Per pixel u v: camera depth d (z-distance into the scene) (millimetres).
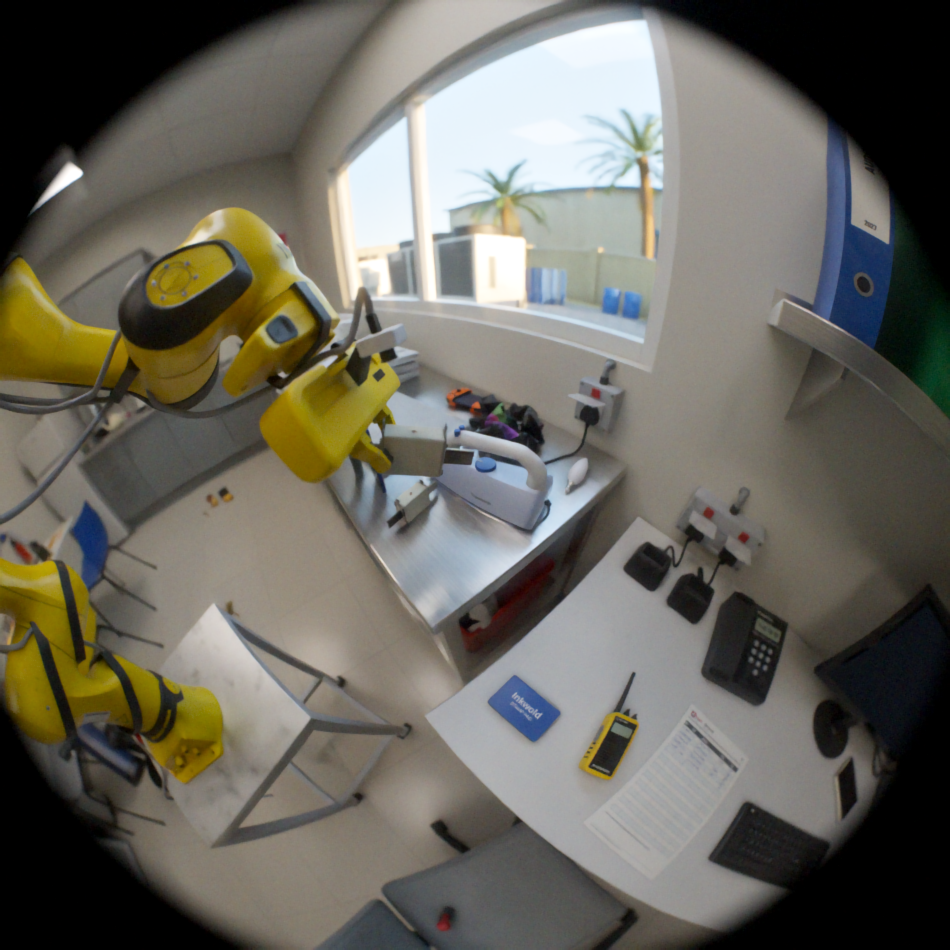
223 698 321
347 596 1324
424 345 1159
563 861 270
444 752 806
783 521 381
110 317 827
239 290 143
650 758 295
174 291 99
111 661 145
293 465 197
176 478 1757
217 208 1105
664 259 390
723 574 550
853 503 229
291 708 339
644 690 395
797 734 200
